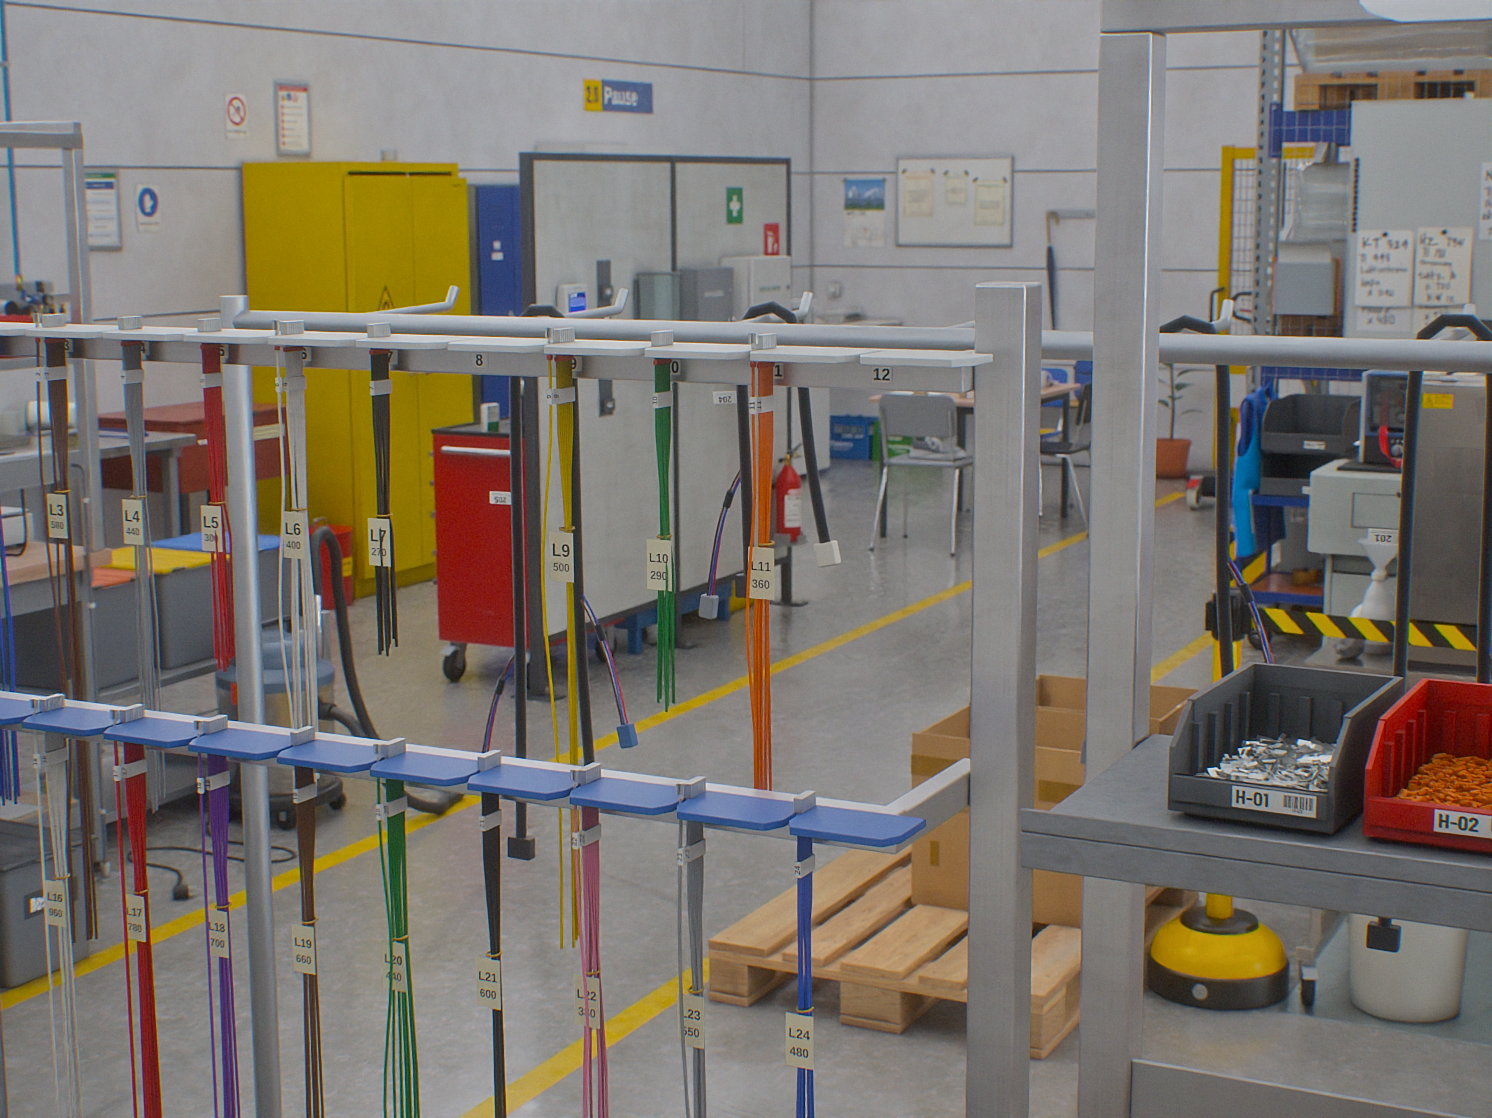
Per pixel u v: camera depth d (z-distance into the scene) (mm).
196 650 6620
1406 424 2198
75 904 5313
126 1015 4998
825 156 15236
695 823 1646
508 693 8174
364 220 9855
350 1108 4486
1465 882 1331
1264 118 9096
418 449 10340
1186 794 1468
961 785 1700
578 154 8068
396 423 10173
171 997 5109
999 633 1682
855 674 8463
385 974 1790
